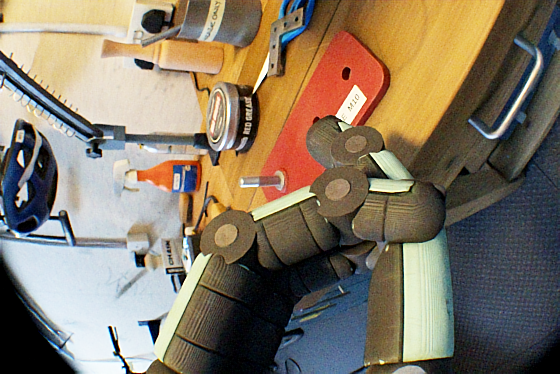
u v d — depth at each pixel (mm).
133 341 1642
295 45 304
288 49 314
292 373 1837
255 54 378
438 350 61
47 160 456
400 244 91
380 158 123
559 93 547
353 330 1388
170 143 424
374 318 79
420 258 85
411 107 190
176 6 553
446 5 165
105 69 573
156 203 900
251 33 375
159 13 514
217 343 74
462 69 159
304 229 96
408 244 89
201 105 560
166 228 996
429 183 94
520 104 228
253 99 358
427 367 58
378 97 207
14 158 353
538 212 744
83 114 602
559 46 490
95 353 1620
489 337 781
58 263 828
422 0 181
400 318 72
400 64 197
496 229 872
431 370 57
